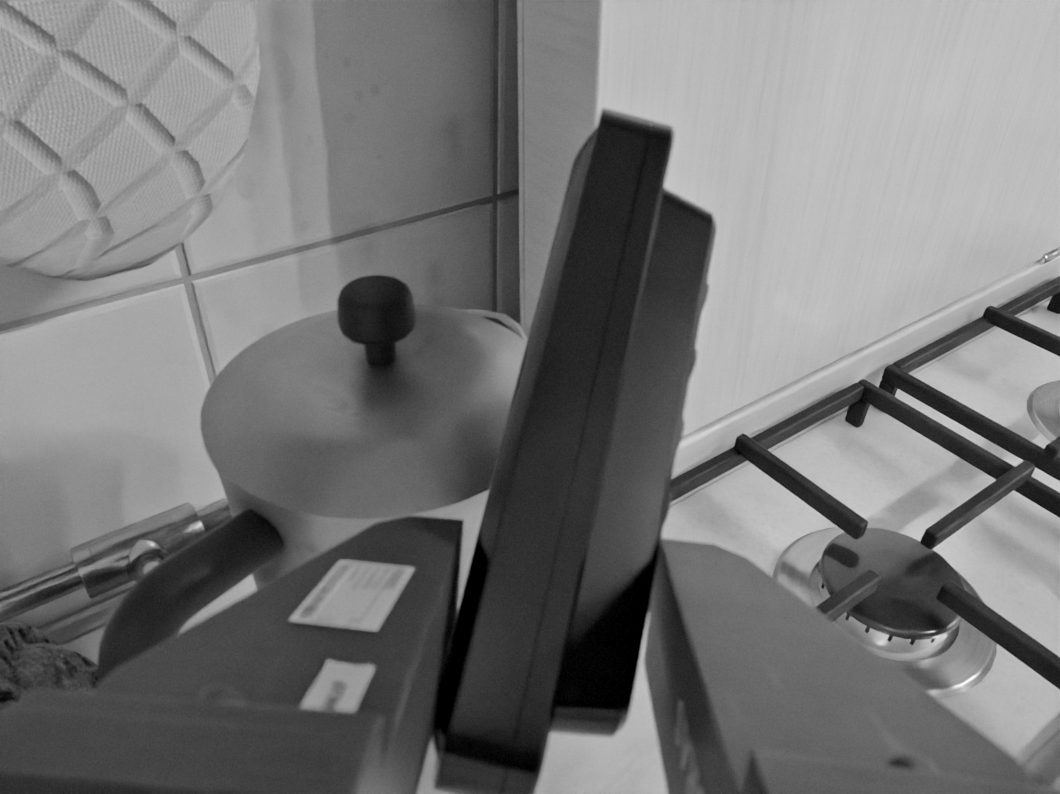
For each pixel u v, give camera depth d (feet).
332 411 0.665
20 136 0.768
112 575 1.100
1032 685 1.424
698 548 0.487
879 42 1.413
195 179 0.880
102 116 0.796
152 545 1.116
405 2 1.085
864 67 1.421
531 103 1.028
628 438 0.493
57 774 0.228
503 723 0.416
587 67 0.923
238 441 0.664
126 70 0.788
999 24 1.606
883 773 0.260
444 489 0.636
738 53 1.228
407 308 0.671
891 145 1.584
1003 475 1.628
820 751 0.304
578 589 0.443
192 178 0.877
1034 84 1.799
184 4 0.789
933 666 1.431
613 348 0.487
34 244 0.826
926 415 1.813
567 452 0.464
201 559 0.609
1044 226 2.191
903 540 1.568
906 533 1.694
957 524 1.525
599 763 1.112
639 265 0.507
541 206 1.086
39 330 1.025
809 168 1.464
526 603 0.436
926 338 2.083
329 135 1.117
